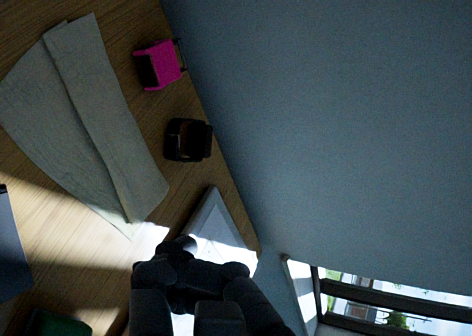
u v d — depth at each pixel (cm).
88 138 29.5
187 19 38.5
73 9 25.1
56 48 23.8
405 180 43.3
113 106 30.2
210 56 42.0
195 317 9.3
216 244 52.7
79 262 30.1
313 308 139.8
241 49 38.9
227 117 50.4
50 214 26.5
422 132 35.8
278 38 35.4
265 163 55.4
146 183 36.7
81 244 30.2
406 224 50.8
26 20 21.3
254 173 59.2
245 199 68.2
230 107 48.3
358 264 69.5
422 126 35.1
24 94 22.6
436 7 24.1
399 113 35.5
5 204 21.3
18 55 21.4
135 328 16.2
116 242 34.8
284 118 45.2
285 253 81.5
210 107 50.2
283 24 33.6
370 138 40.7
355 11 28.7
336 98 38.4
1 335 21.5
